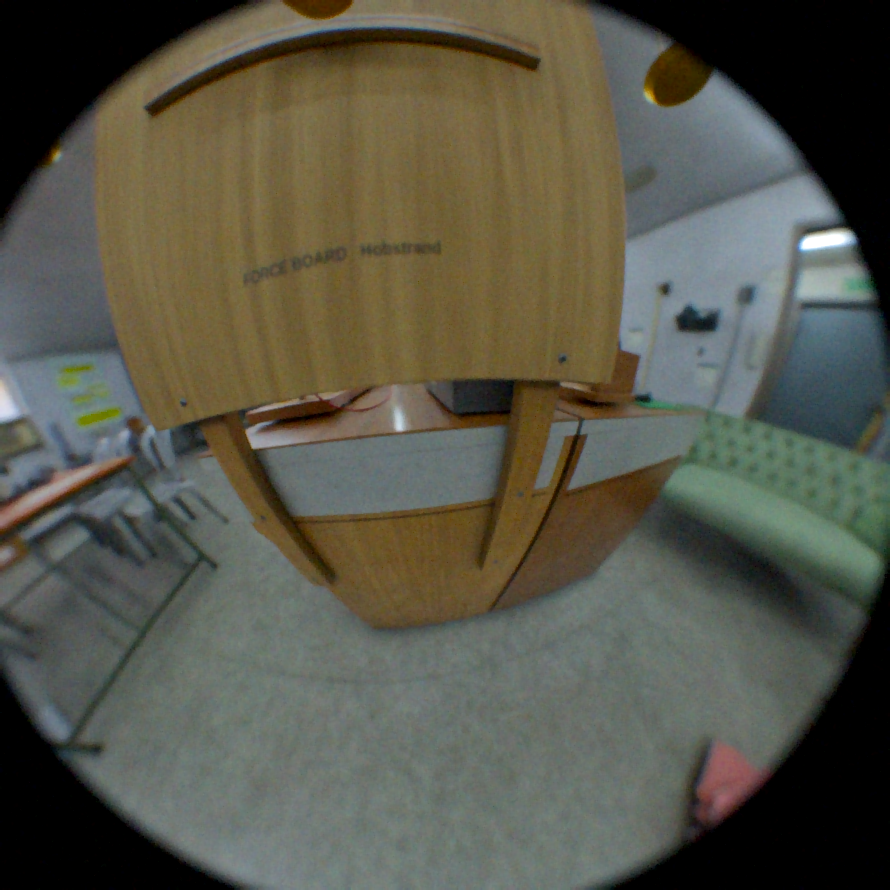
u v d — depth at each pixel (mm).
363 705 286
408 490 208
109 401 1036
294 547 210
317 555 255
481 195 62
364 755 168
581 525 319
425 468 196
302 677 329
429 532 248
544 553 347
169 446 615
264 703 229
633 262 861
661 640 254
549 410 157
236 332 83
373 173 51
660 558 510
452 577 331
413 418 213
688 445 279
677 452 279
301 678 326
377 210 64
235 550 755
